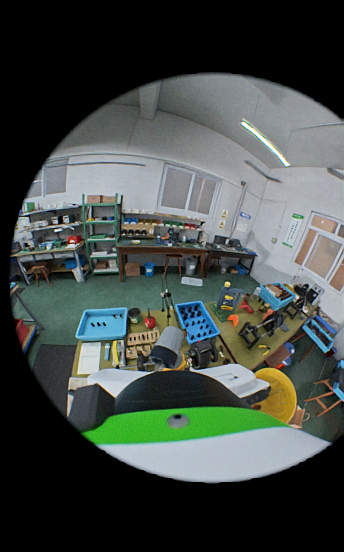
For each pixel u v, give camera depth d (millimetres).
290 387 519
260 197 3085
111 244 2045
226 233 3374
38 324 466
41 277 1014
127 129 851
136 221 1926
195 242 2905
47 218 828
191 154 1741
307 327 1297
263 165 2477
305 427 468
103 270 1921
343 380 581
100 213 1582
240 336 865
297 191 2127
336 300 1646
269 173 2691
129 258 2444
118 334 540
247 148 1963
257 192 2980
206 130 1453
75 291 1312
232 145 1868
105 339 510
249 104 630
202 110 905
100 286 1679
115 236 1712
